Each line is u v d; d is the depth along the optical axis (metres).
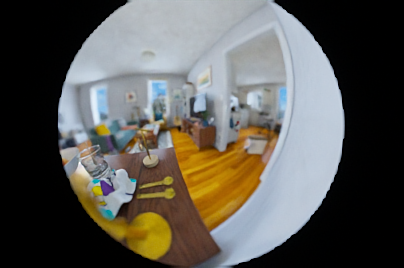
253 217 0.090
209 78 1.612
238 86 4.713
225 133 1.477
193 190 0.716
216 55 1.226
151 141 1.612
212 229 0.280
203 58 1.687
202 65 1.803
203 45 1.262
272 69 1.596
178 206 0.094
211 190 0.714
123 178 0.104
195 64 2.193
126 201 0.062
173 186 0.141
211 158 1.356
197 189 0.732
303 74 0.086
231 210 0.440
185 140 2.131
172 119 3.521
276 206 0.051
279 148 0.553
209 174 0.977
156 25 0.510
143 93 2.546
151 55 1.156
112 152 0.783
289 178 0.077
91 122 1.336
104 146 0.781
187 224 0.061
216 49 1.168
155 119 2.793
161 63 1.906
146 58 1.206
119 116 2.184
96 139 0.655
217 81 1.403
